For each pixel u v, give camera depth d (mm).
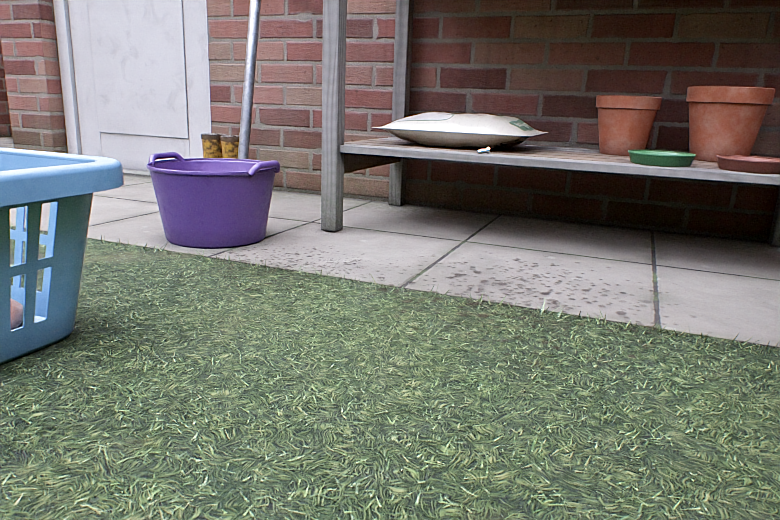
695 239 1681
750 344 934
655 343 923
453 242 1533
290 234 1551
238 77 2211
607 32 1719
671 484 577
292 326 935
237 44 2182
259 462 586
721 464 613
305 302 1046
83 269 1186
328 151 1539
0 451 588
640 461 613
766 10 1567
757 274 1340
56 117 2639
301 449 611
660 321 1019
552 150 1648
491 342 903
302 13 2059
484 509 531
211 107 2285
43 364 775
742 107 1409
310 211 1871
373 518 512
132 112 2539
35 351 812
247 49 1797
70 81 2614
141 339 864
